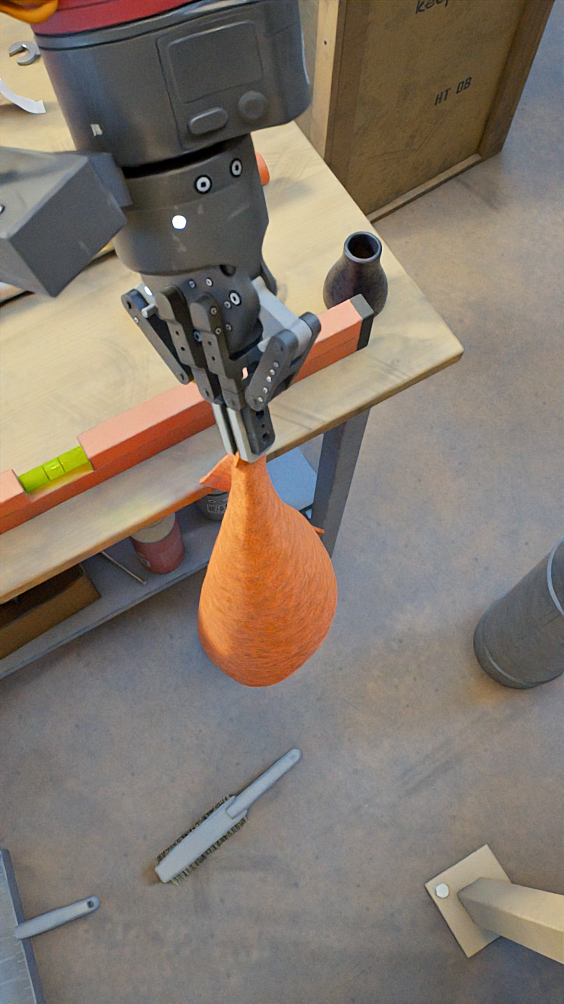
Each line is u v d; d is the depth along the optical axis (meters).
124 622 1.517
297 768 1.435
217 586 0.658
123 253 0.399
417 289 0.826
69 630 1.209
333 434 1.011
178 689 1.478
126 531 0.741
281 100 0.354
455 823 1.408
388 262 0.836
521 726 1.464
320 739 1.452
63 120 0.892
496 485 1.619
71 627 1.210
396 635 1.516
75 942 1.339
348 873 1.379
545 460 1.638
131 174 0.371
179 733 1.452
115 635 1.509
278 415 0.777
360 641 1.511
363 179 1.692
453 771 1.436
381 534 1.581
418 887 1.373
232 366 0.441
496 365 1.709
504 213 1.839
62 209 0.326
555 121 1.930
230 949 1.339
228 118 0.356
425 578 1.553
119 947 1.338
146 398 0.781
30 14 0.317
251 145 0.386
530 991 1.324
